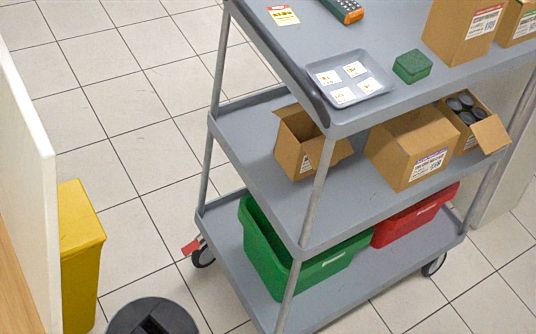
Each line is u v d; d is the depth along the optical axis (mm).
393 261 2267
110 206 2427
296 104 1928
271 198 1820
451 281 2543
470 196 2727
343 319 2320
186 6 3378
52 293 923
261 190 1795
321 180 1558
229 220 2231
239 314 2242
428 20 1772
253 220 2017
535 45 1924
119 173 2542
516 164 2598
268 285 2056
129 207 2443
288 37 1680
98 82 2857
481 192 2283
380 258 2263
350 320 2323
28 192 891
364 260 2242
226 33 1795
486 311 2482
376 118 1533
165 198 2509
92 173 2513
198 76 3029
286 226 1765
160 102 2858
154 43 3120
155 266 2297
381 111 1529
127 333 1645
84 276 1896
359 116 1489
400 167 1900
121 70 2941
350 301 2084
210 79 3033
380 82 1630
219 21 3353
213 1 3461
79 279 1890
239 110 2033
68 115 2687
